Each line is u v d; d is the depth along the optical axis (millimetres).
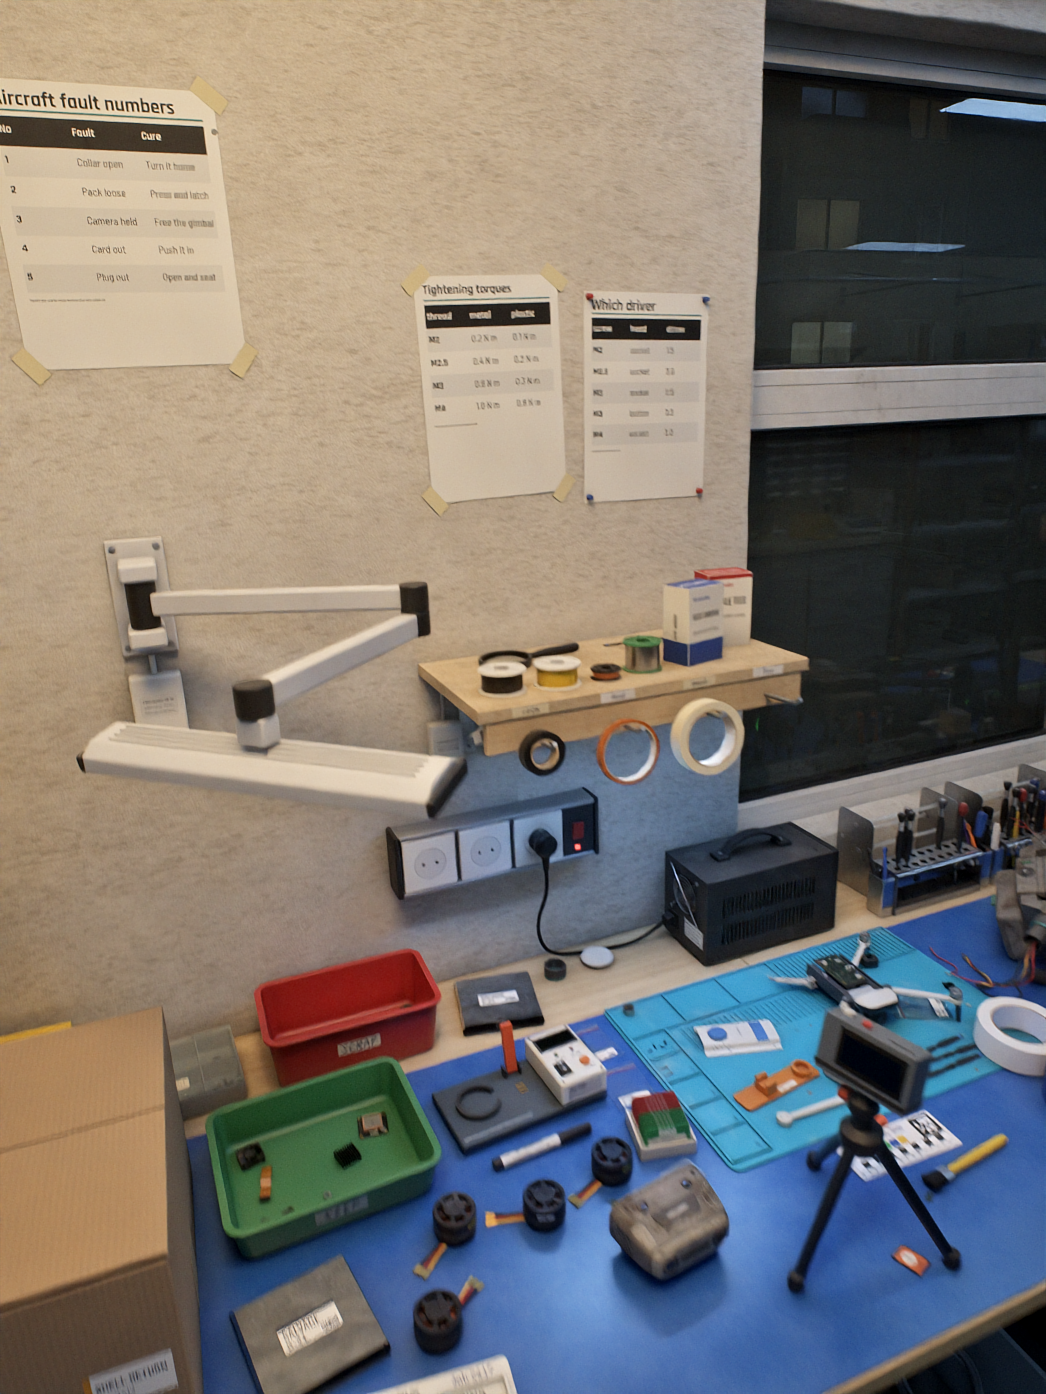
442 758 810
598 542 1427
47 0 1004
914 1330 920
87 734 1213
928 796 1806
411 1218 1071
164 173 1085
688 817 1634
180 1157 1020
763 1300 957
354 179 1165
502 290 1270
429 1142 1114
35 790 1207
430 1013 1326
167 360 1136
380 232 1193
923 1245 1011
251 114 1104
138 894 1294
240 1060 1350
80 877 1257
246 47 1085
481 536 1352
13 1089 957
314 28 1106
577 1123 1203
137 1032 1039
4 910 1230
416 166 1189
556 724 1183
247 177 1119
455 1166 1143
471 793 1455
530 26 1198
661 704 1237
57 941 1268
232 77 1087
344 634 1311
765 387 1557
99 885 1270
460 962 1529
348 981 1420
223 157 1104
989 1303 944
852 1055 960
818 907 1587
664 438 1423
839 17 1398
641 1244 969
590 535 1419
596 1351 912
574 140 1257
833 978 1448
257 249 1144
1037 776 1878
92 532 1154
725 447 1470
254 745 848
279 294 1166
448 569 1345
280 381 1193
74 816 1234
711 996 1444
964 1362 1456
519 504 1362
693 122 1314
